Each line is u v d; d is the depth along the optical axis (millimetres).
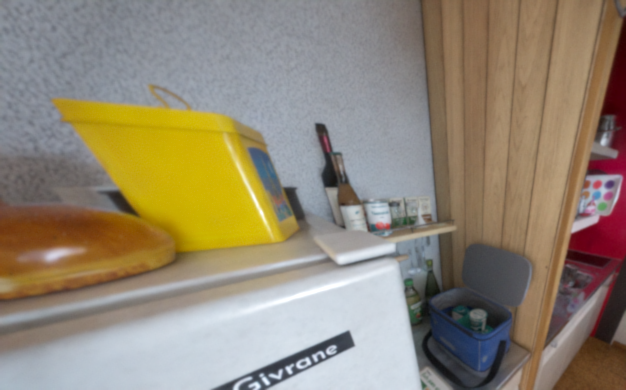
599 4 384
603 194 1644
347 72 586
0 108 322
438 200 916
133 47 375
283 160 556
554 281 643
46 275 141
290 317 170
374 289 215
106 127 179
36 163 352
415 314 926
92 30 348
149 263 181
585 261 1716
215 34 426
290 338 175
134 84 386
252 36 458
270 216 256
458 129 709
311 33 516
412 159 800
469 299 867
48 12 322
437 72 690
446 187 850
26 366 101
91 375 113
